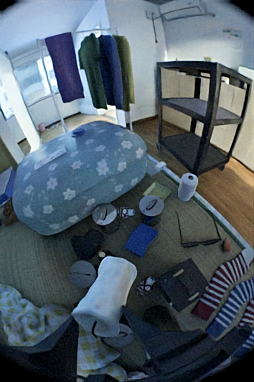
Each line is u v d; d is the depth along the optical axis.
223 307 0.172
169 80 1.486
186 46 1.044
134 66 1.456
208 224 0.385
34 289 0.281
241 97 0.760
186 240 0.367
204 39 0.726
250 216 0.771
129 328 0.162
